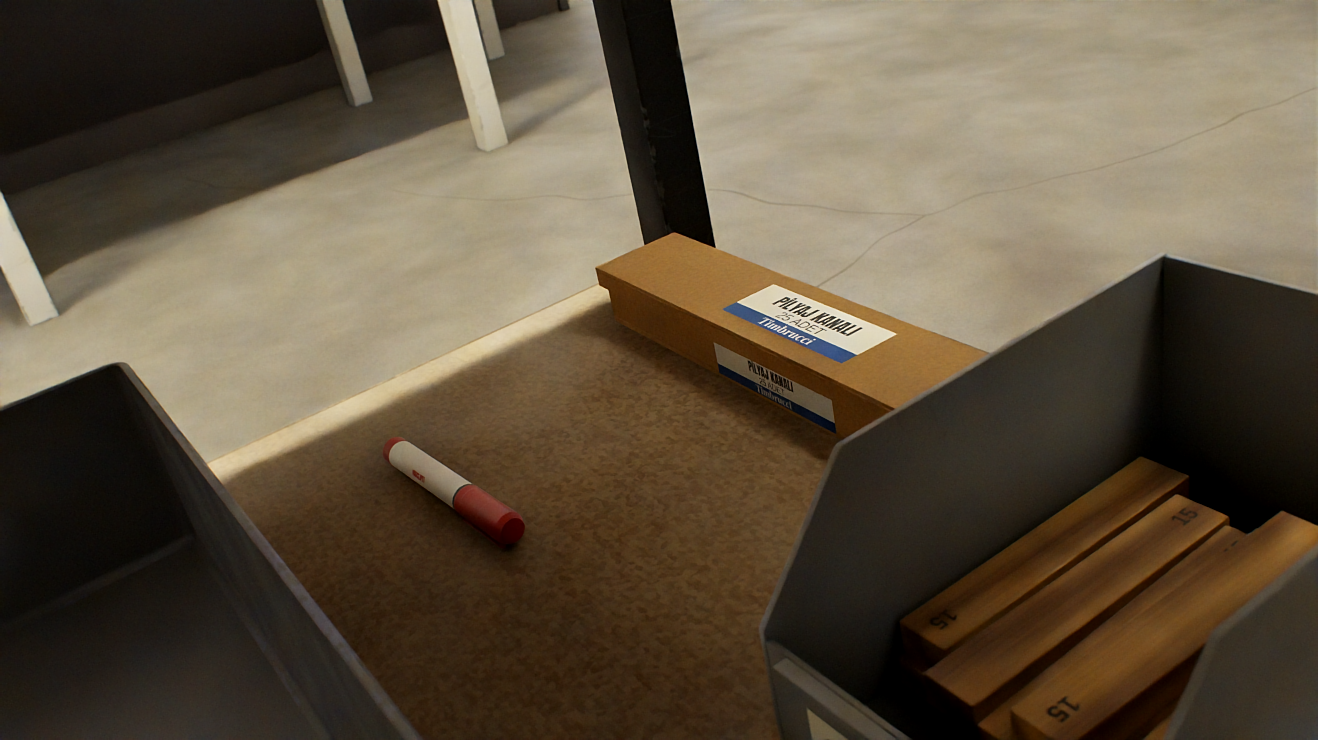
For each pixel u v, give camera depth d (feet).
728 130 6.215
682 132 2.860
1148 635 1.388
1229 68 5.603
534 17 9.621
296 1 8.547
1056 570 1.594
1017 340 1.552
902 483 1.502
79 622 2.110
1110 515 1.669
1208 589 1.434
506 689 1.771
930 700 1.491
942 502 1.560
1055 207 4.625
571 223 5.469
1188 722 1.059
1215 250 4.076
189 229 6.491
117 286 5.901
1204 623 1.388
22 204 7.623
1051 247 4.332
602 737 1.650
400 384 2.718
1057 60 6.192
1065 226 4.462
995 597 1.570
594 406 2.460
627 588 1.923
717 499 2.091
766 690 1.669
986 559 1.654
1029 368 1.580
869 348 2.160
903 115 5.899
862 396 2.037
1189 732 1.066
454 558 2.086
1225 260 4.002
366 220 6.058
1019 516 1.668
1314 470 1.622
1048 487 1.688
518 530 2.079
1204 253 4.073
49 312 5.655
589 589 1.940
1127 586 1.541
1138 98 5.486
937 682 1.461
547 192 5.906
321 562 2.154
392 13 8.962
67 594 2.177
